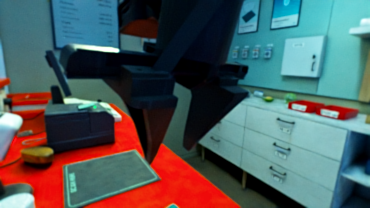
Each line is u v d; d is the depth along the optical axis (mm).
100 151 613
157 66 114
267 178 1503
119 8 187
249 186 1891
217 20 114
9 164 508
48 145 566
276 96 1884
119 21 186
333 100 1490
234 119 1746
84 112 604
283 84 1793
